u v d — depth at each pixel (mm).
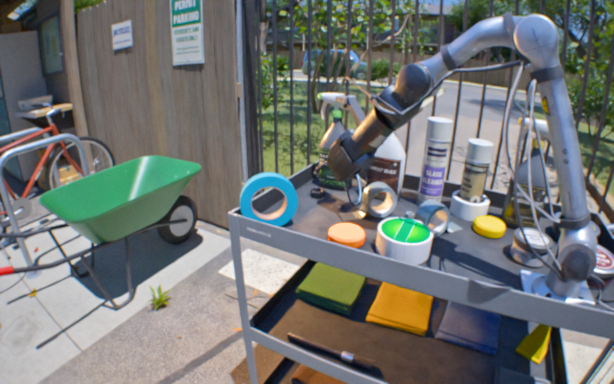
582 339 1244
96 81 2604
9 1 2888
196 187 2334
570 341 1250
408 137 1550
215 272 1879
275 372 1085
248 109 2034
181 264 1933
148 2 1965
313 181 1016
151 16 1994
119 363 1218
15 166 3028
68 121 2700
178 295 1673
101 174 1815
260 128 1975
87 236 1375
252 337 842
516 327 840
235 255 742
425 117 6923
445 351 791
